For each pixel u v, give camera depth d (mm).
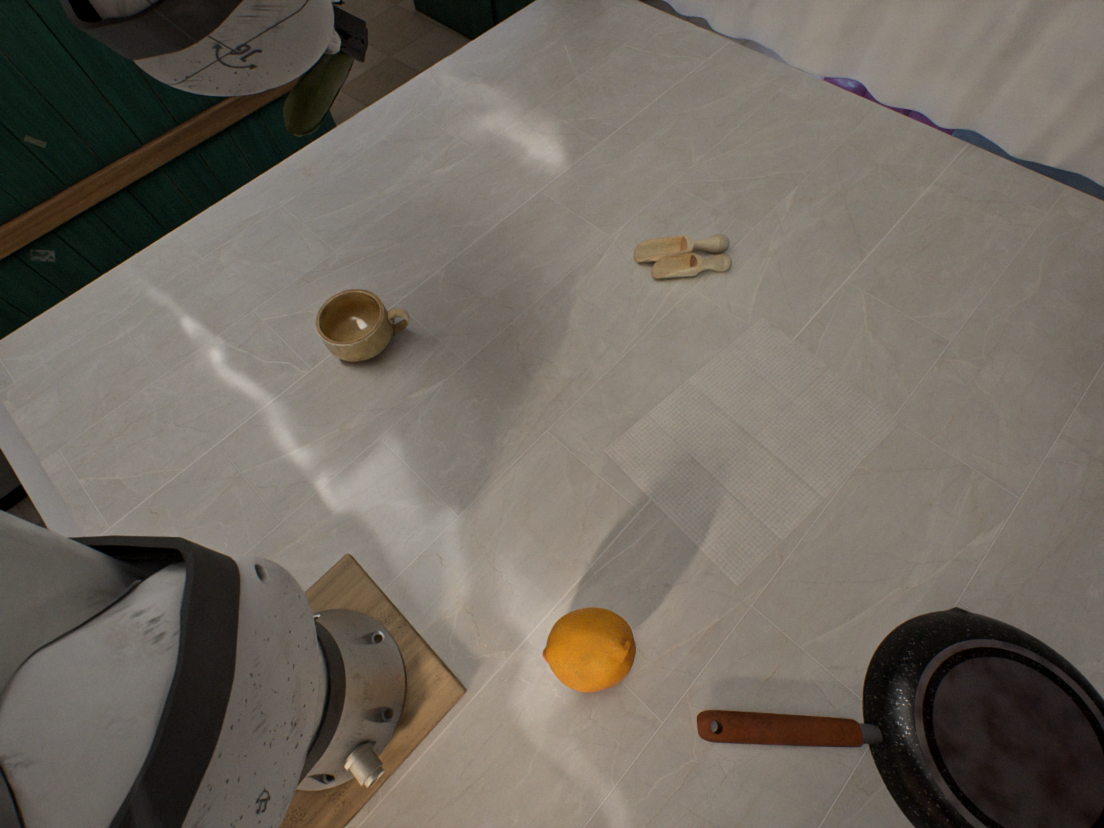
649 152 875
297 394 705
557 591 576
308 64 288
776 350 694
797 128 881
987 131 841
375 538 613
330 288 783
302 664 230
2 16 915
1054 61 733
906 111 1199
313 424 684
